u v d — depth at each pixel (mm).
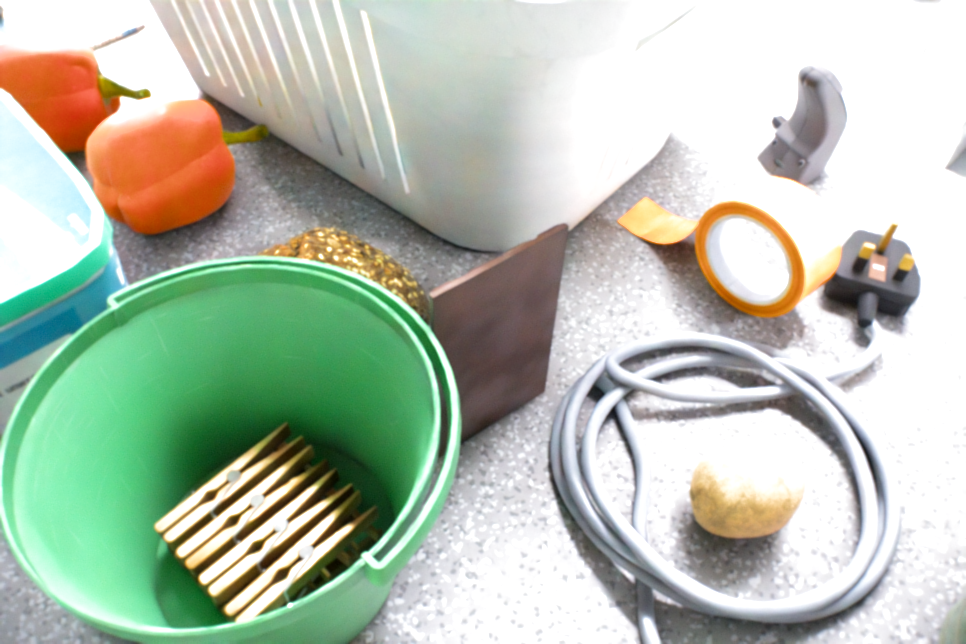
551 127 386
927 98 1850
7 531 247
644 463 386
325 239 441
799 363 415
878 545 360
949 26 1737
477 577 354
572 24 304
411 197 480
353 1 335
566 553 362
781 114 582
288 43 445
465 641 335
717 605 325
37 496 274
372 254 438
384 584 248
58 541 274
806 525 373
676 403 418
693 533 370
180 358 338
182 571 349
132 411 331
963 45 1733
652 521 373
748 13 2500
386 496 375
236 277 328
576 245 495
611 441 402
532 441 401
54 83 496
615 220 511
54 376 295
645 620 336
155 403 340
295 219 506
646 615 337
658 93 459
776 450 349
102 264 334
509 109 371
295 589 321
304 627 267
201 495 340
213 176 473
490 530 369
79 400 304
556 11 298
